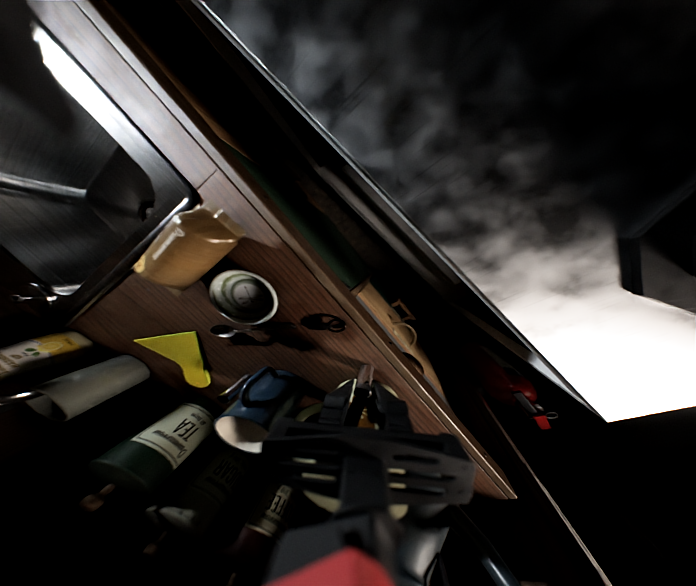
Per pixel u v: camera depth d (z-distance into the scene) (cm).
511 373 56.1
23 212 36.2
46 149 34.9
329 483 13.1
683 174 17.3
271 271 23.7
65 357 32.5
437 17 16.9
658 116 16.4
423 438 14.1
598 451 121.8
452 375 65.8
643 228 18.8
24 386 32.4
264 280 21.9
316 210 76.4
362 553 8.0
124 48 18.5
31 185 38.2
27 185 37.9
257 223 21.9
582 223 19.8
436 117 19.2
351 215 101.7
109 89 20.0
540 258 21.6
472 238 22.2
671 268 19.0
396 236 87.5
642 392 24.5
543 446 111.3
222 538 29.2
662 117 16.4
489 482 29.0
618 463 122.0
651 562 145.7
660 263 19.1
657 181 17.8
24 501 27.8
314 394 29.7
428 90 18.6
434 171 20.7
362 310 25.5
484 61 17.2
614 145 17.5
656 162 17.4
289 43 19.4
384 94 19.3
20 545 26.0
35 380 33.6
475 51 17.1
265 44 19.8
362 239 104.8
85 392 27.9
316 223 58.3
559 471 115.2
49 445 31.8
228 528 30.2
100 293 30.7
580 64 16.2
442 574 19.6
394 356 24.6
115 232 46.4
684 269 18.9
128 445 26.1
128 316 31.7
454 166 20.2
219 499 29.5
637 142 17.2
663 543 137.2
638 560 83.5
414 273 105.7
